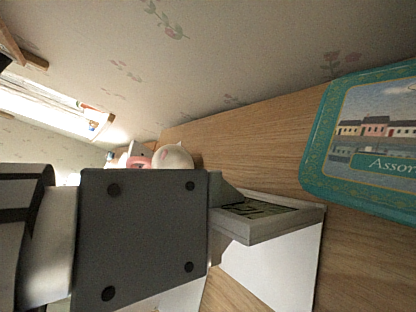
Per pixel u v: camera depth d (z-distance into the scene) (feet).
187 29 0.705
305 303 0.472
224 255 0.726
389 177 0.314
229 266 0.691
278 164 0.697
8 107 4.647
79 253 0.270
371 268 0.411
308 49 0.639
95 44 0.966
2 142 6.659
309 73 0.741
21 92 4.617
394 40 0.538
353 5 0.484
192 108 1.394
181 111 1.512
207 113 1.404
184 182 0.374
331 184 0.378
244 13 0.583
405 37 0.523
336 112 0.424
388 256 0.399
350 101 0.408
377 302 0.388
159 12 0.668
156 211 0.338
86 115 5.108
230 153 0.941
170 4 0.626
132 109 1.819
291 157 0.665
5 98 4.620
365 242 0.433
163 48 0.846
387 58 0.593
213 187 0.436
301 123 0.683
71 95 1.957
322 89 0.666
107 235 0.292
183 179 0.373
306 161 0.438
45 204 0.252
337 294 0.438
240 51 0.735
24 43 1.182
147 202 0.330
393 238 0.402
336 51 0.617
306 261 0.499
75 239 0.271
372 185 0.327
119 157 4.496
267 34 0.629
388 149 0.328
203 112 1.407
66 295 0.258
